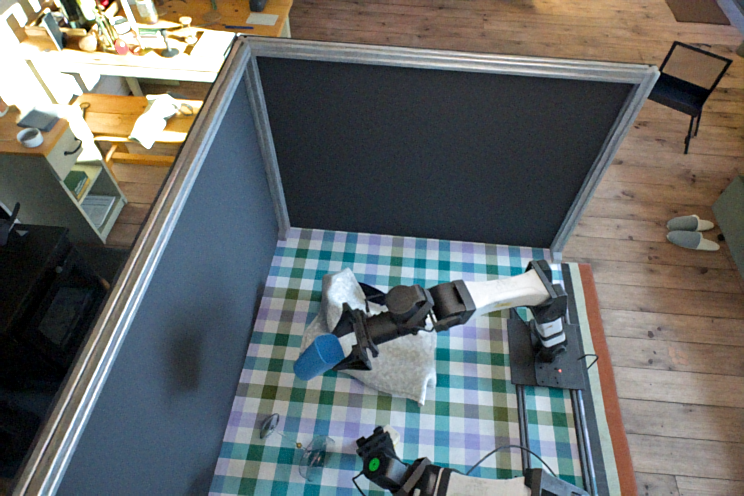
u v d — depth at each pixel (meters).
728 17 4.186
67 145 2.181
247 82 1.155
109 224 2.601
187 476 1.015
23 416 1.939
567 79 1.111
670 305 2.429
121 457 0.749
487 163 1.337
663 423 2.074
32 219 2.421
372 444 1.041
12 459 1.904
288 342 1.391
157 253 0.749
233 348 1.244
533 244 1.608
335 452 1.216
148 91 3.346
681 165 3.048
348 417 1.268
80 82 2.822
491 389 1.324
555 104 1.167
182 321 0.926
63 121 2.150
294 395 1.299
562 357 1.359
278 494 1.155
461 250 1.606
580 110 1.175
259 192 1.354
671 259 2.602
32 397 2.060
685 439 2.037
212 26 2.489
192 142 0.877
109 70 2.402
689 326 2.361
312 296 1.485
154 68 2.373
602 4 4.261
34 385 2.091
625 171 3.001
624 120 1.151
